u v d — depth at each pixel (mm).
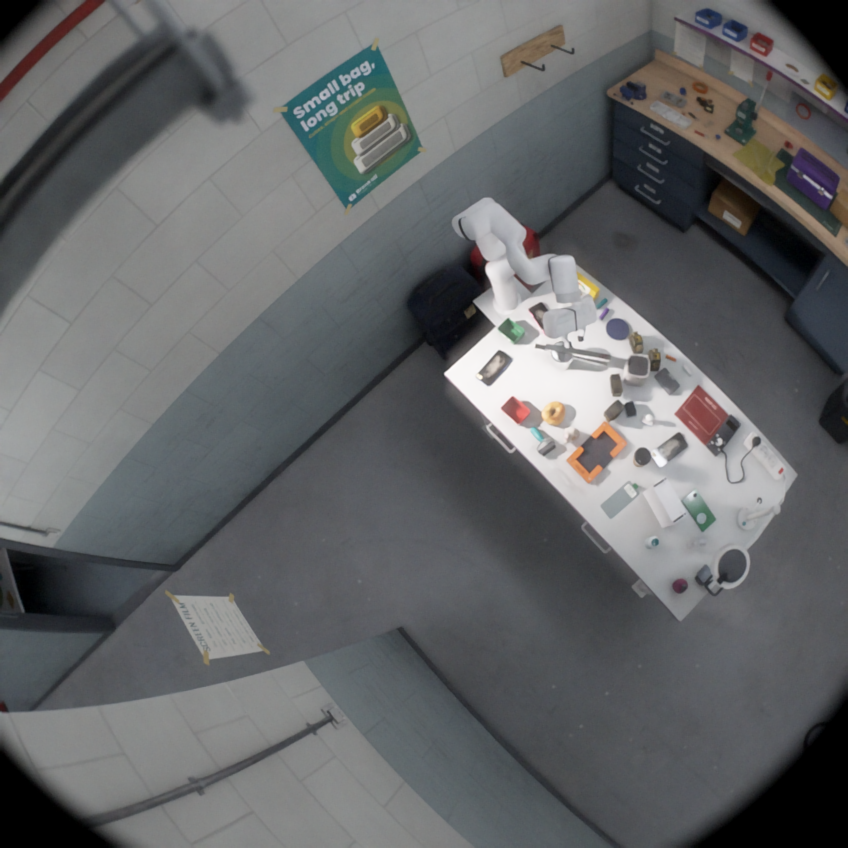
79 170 230
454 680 2278
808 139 1632
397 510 2692
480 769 1619
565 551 2360
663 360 1736
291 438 2792
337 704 1362
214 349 1924
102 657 2901
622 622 2138
